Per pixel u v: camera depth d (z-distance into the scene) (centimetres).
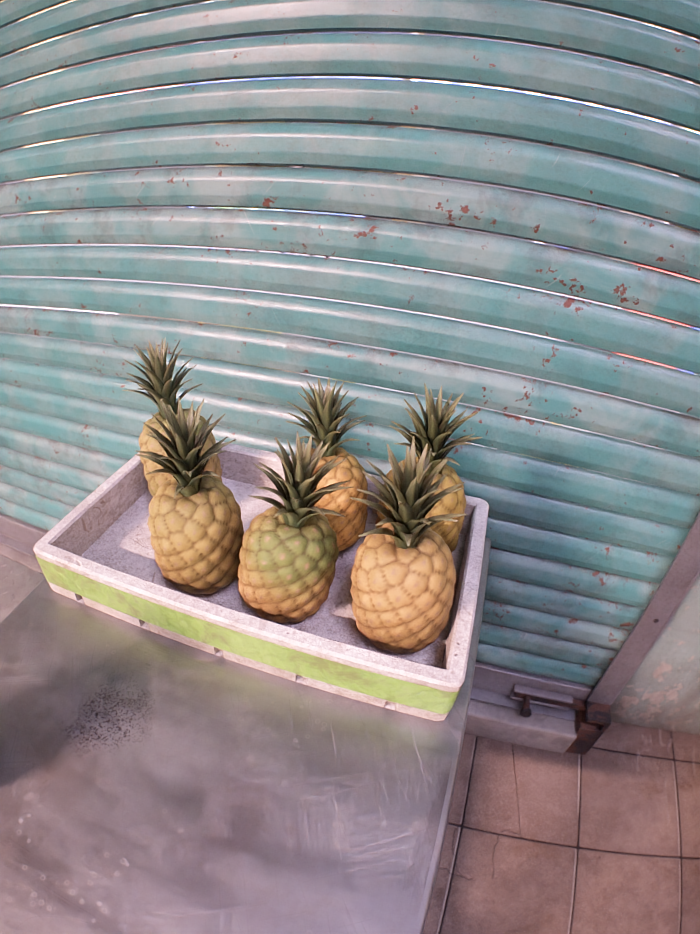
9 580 146.6
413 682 48.5
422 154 68.4
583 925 82.9
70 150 81.8
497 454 92.5
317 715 51.5
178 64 68.7
